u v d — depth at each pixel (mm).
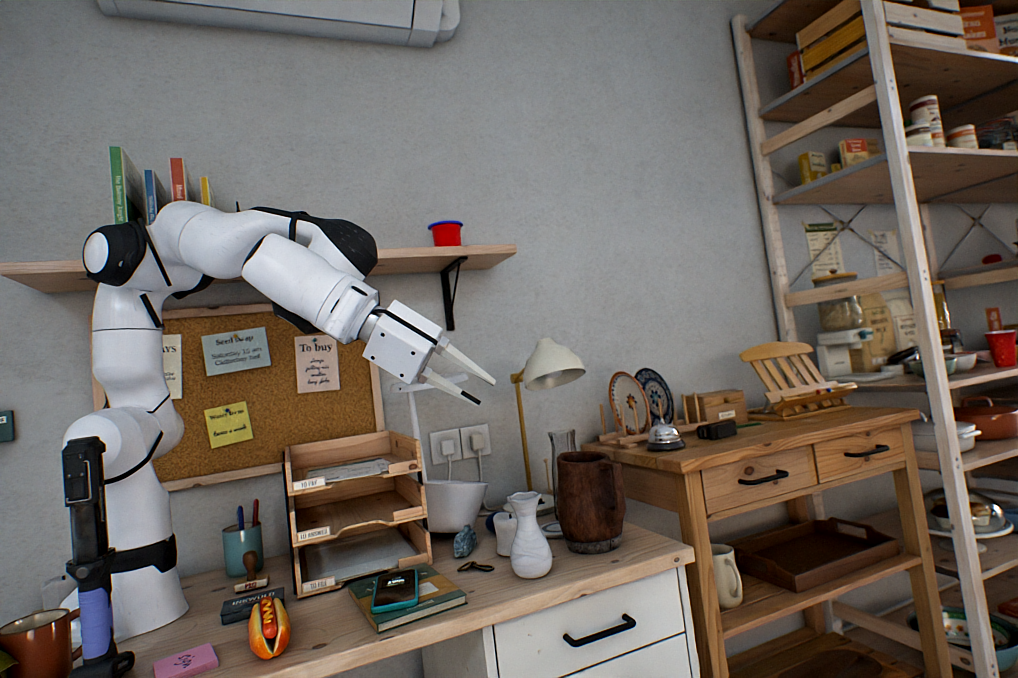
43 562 1186
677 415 1825
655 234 1871
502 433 1596
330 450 1375
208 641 904
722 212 1990
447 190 1614
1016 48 2092
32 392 1210
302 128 1481
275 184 1441
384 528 1397
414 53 1622
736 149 2047
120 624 954
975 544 1520
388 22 1501
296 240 936
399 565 1103
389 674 1416
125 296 1025
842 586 1408
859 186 1945
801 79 2056
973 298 2475
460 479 1537
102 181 1300
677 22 2008
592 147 1815
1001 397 2174
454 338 1574
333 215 1487
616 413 1668
